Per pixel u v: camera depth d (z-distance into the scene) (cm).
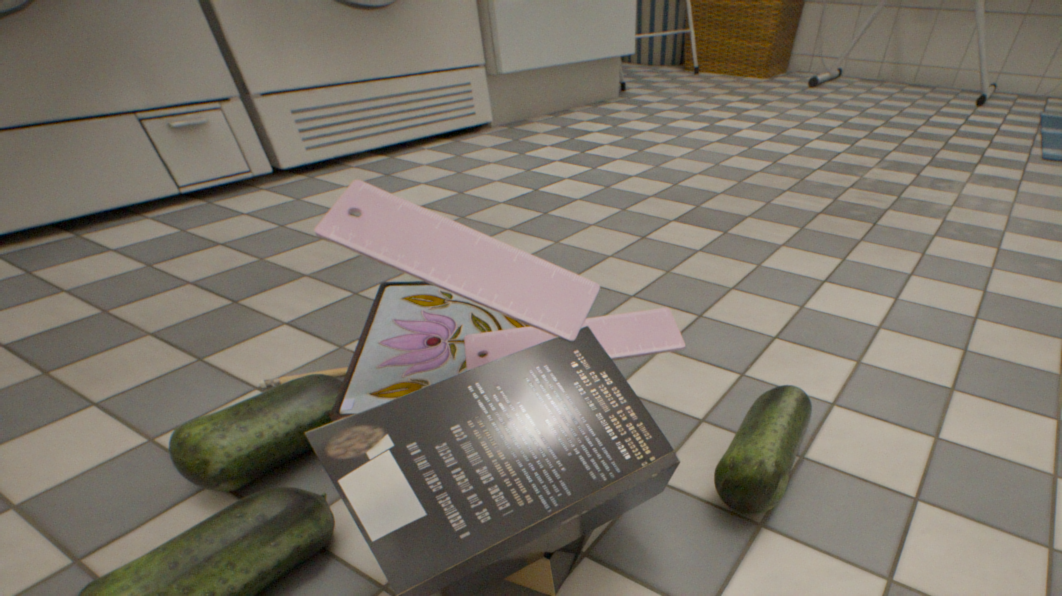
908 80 197.8
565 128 126.4
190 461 34.2
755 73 194.9
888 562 35.3
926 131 135.2
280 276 64.1
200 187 81.8
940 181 102.1
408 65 100.6
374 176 94.4
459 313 38.2
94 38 66.4
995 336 58.1
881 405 48.2
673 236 77.2
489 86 119.6
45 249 67.9
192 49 74.4
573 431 27.2
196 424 34.9
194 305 58.2
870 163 110.5
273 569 30.5
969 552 36.1
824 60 206.6
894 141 126.0
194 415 44.4
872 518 38.1
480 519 24.8
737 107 152.0
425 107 107.0
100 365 49.4
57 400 45.4
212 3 74.3
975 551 36.2
